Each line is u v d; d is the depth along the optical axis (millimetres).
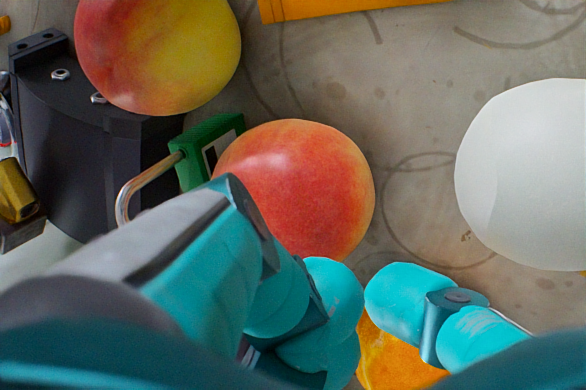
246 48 262
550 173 167
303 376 112
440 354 123
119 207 216
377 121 263
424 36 232
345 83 257
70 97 266
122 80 206
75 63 292
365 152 275
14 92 270
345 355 120
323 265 118
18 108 276
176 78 212
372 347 281
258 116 283
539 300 292
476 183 182
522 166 169
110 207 292
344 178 231
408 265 146
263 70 266
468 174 185
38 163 287
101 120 263
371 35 239
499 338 112
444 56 235
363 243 309
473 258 291
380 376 280
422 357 132
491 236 191
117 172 275
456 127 252
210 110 291
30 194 276
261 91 273
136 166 276
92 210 296
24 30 304
